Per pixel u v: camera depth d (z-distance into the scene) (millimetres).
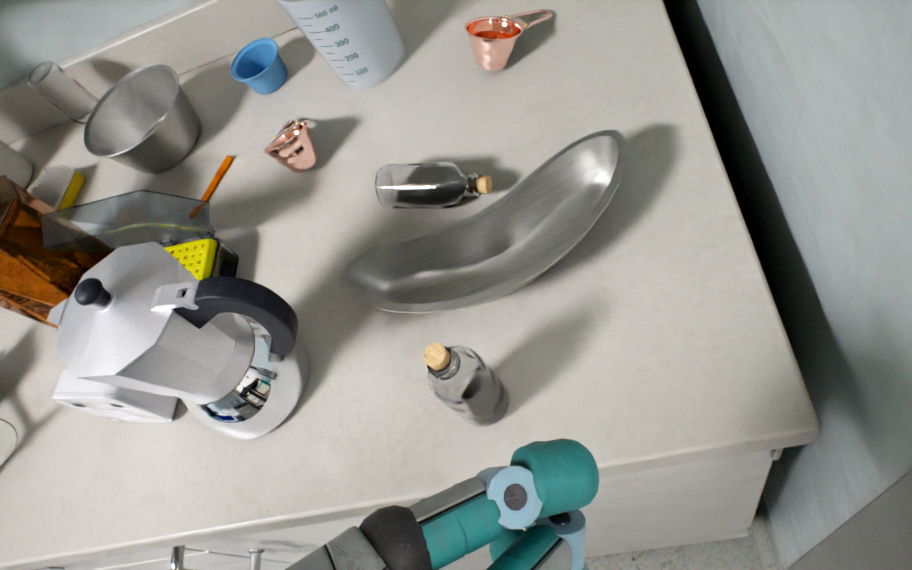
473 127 592
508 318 492
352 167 626
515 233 507
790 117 414
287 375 507
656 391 428
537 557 210
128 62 785
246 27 756
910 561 375
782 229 506
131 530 530
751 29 452
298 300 575
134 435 574
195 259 591
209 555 760
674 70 539
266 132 697
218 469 526
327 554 187
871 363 378
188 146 722
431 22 680
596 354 454
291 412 525
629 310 460
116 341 401
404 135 620
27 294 602
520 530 294
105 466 570
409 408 488
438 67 645
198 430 551
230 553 760
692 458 419
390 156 614
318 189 629
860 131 310
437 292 522
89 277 440
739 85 528
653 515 778
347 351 532
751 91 495
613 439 424
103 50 767
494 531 203
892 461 385
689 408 416
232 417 492
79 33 762
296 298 577
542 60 598
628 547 1054
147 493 541
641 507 720
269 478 505
